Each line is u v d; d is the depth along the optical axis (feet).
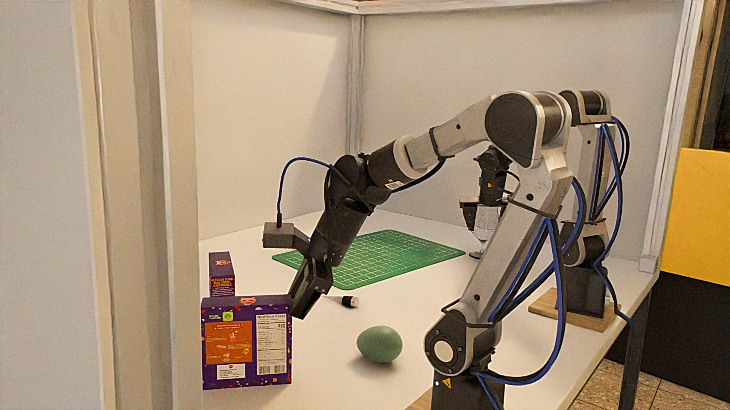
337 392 2.645
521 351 3.127
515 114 1.824
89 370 0.696
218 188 5.050
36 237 0.729
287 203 5.819
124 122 0.652
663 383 7.578
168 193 0.717
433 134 2.135
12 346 0.838
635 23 4.573
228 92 4.968
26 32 0.654
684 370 7.477
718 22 13.428
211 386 2.628
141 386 0.731
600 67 4.780
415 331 3.319
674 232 7.269
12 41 0.679
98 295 0.661
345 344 3.123
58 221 0.684
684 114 4.376
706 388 7.332
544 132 1.863
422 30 5.755
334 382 2.731
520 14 5.120
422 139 2.171
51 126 0.656
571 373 2.913
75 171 0.639
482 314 2.101
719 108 15.948
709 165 6.903
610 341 3.427
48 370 0.772
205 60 4.721
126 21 0.635
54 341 0.746
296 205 5.937
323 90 5.989
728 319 7.047
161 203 0.724
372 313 3.551
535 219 1.908
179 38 0.692
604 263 4.765
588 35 4.799
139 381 0.727
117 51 0.632
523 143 1.825
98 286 0.659
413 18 5.797
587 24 4.791
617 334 3.586
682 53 4.302
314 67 5.818
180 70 0.700
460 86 5.592
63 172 0.656
